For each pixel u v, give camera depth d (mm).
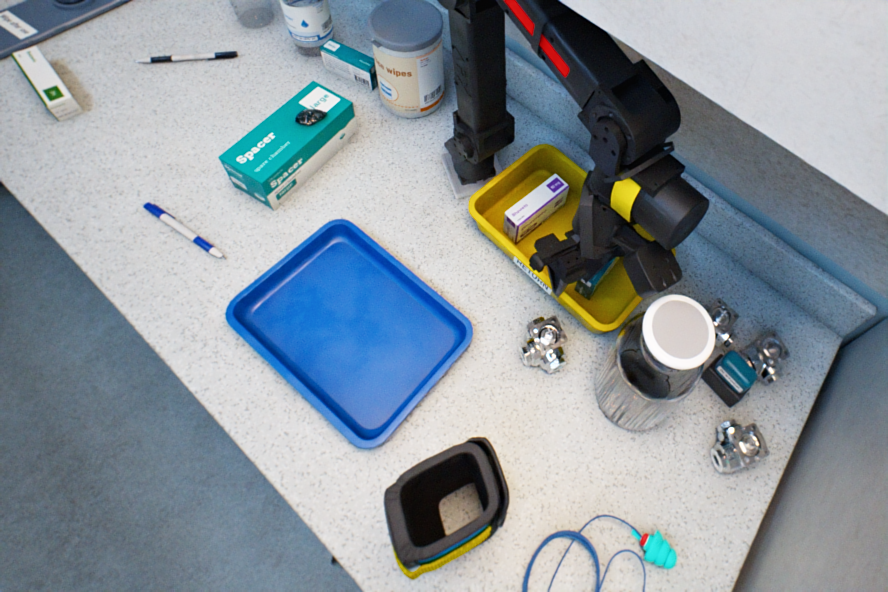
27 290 1517
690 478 706
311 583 1256
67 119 860
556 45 541
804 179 768
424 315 770
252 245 790
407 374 722
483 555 626
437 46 890
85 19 971
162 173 832
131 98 900
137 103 896
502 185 877
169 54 964
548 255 593
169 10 1023
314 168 866
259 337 715
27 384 1394
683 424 743
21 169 803
